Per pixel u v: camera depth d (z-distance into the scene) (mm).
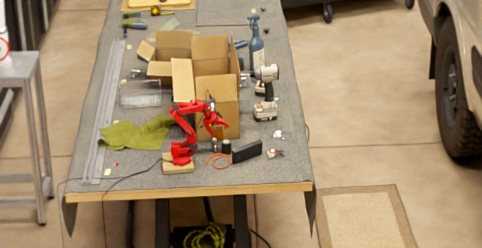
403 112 6166
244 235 4272
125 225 5084
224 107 4088
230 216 5142
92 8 7893
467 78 5060
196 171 3926
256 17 4690
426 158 5646
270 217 5127
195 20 5378
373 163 5606
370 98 6351
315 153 5721
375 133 5926
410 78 6610
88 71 6806
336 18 7604
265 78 4222
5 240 4982
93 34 7404
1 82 4741
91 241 4960
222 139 4148
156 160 4010
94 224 5098
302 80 6613
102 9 7869
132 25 5274
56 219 5147
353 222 5060
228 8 5516
